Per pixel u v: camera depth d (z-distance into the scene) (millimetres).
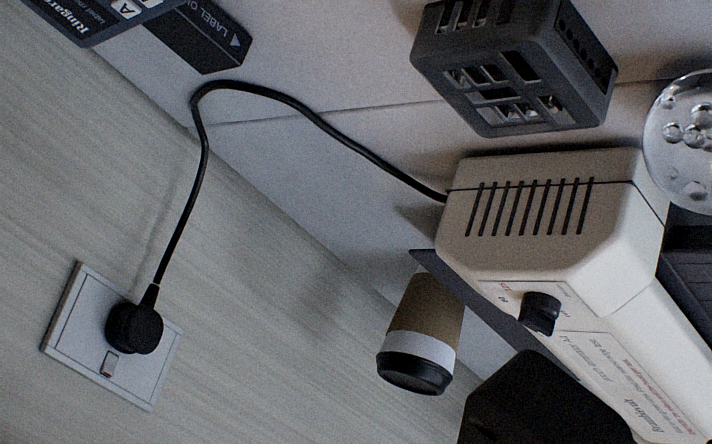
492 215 669
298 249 960
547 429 301
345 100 710
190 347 856
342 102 713
